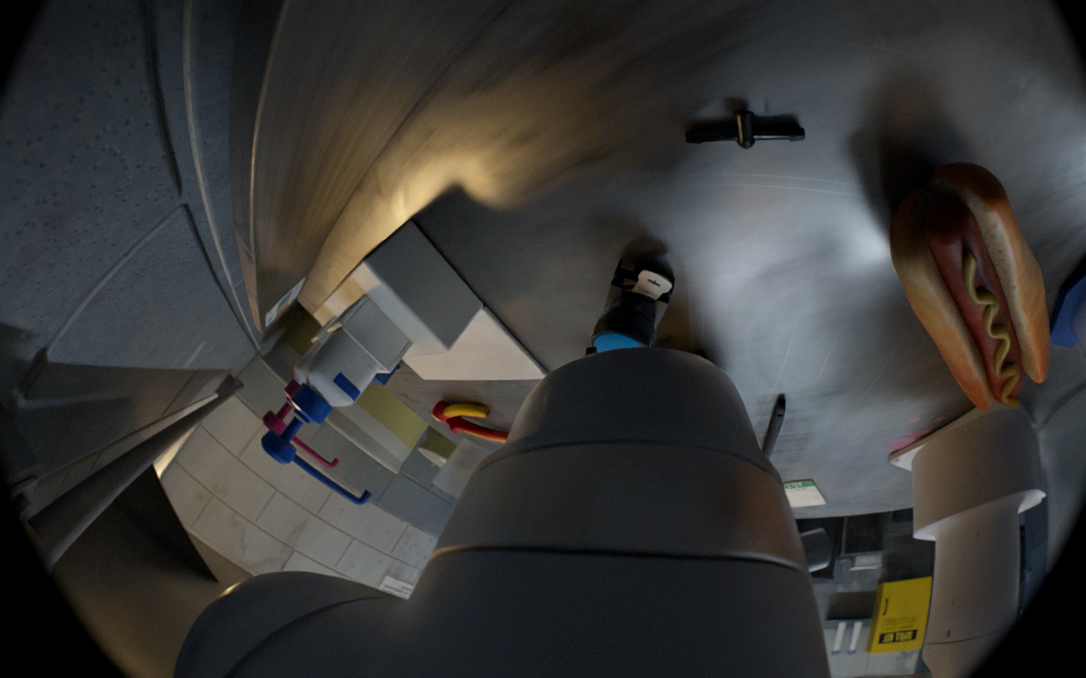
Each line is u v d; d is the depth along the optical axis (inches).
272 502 34.37
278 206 4.83
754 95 3.79
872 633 27.20
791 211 4.61
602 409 2.98
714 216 5.35
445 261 9.29
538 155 6.02
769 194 4.63
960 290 2.30
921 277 2.64
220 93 2.34
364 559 41.22
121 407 4.11
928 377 4.70
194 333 7.63
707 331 7.11
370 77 3.59
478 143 6.35
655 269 6.64
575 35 4.27
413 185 7.91
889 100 2.71
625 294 6.55
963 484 3.33
